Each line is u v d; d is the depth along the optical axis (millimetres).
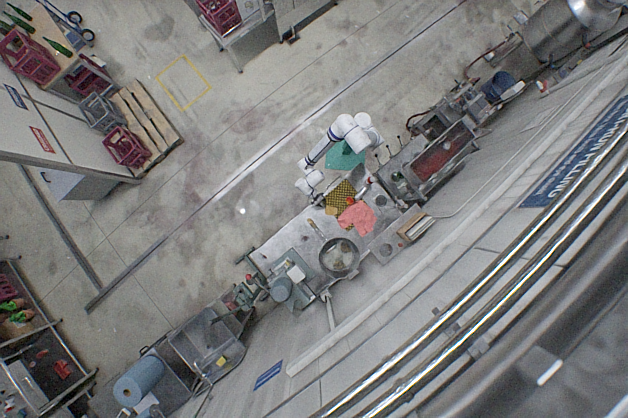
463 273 1013
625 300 221
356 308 1486
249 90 3210
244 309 2130
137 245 3132
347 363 1057
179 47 3238
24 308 2899
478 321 604
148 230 3140
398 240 1767
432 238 1546
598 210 605
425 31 3246
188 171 3169
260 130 3189
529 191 1124
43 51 2292
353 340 1193
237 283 3115
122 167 2929
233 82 3215
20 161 1651
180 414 1909
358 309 1344
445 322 712
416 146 2611
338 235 2291
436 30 3247
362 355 1034
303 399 1033
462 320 797
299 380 1199
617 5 1872
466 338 596
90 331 3085
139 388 1835
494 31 3250
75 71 3062
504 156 1750
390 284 1328
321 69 3221
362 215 2255
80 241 3134
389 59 3228
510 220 1059
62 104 2596
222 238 3136
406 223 1749
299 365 1278
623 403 165
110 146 2790
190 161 3174
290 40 3237
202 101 3205
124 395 1831
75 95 3005
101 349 3076
